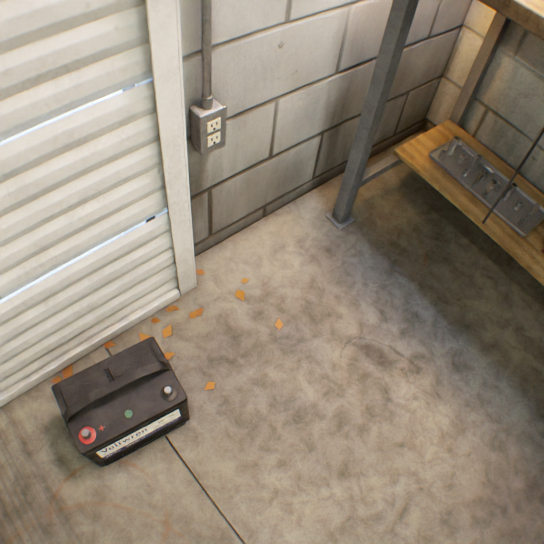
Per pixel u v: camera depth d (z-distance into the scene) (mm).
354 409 1225
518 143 1540
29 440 1101
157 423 1050
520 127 1502
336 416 1211
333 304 1393
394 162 1502
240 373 1254
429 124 1817
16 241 848
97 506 1036
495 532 1067
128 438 1022
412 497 1107
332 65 1196
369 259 1492
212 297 1372
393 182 1687
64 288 1021
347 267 1468
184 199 1061
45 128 725
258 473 1116
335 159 1576
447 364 1315
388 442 1182
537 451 1188
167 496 1066
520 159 1564
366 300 1410
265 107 1151
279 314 1361
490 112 1568
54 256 938
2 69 611
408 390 1264
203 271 1414
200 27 853
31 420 1129
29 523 996
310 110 1281
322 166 1553
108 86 753
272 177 1403
